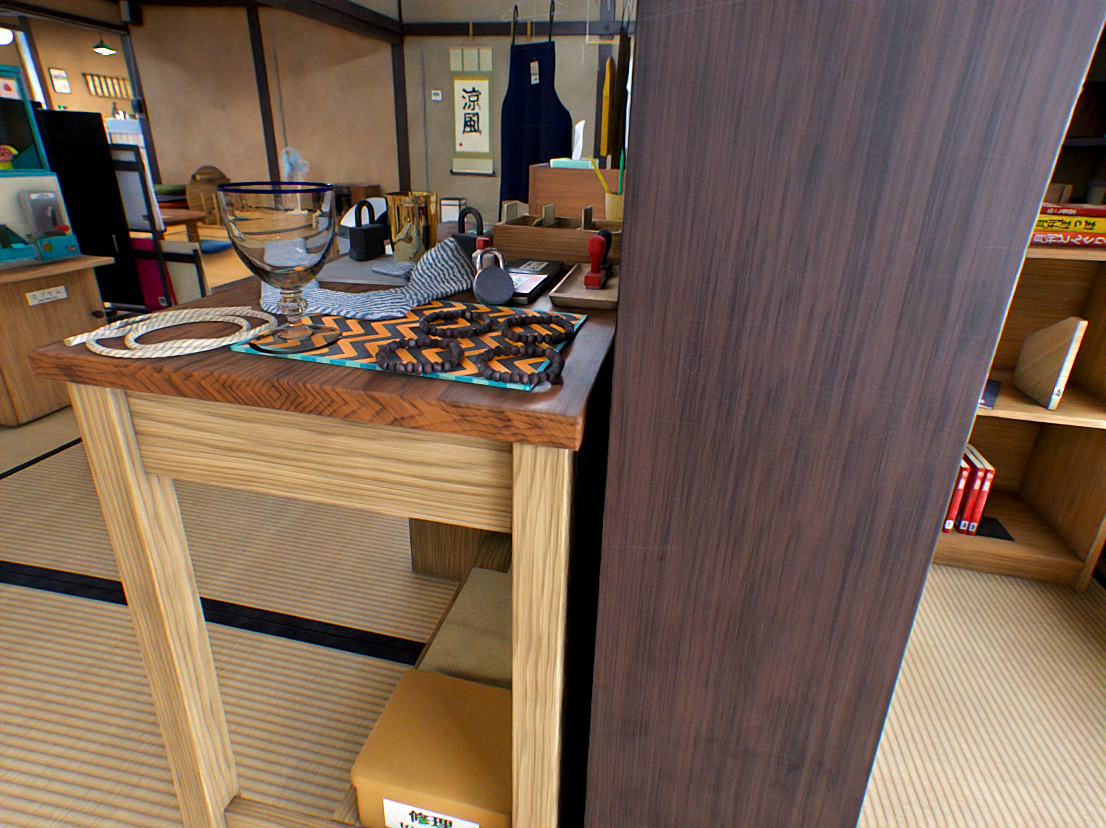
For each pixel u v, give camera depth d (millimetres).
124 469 560
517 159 2817
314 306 635
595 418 599
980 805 924
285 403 480
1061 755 1007
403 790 687
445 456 494
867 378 384
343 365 510
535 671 534
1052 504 1476
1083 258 1157
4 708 1028
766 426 410
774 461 417
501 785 691
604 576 482
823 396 394
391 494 520
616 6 5005
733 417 413
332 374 490
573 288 772
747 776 521
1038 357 1337
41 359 521
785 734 497
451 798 677
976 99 322
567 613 541
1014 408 1291
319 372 493
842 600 443
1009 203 335
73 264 1973
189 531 1469
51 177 1972
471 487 499
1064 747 1021
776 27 330
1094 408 1306
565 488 463
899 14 317
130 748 962
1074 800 942
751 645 474
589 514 633
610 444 440
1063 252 1161
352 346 543
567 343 582
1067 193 1511
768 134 349
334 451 518
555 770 574
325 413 475
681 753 529
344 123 5851
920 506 405
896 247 355
